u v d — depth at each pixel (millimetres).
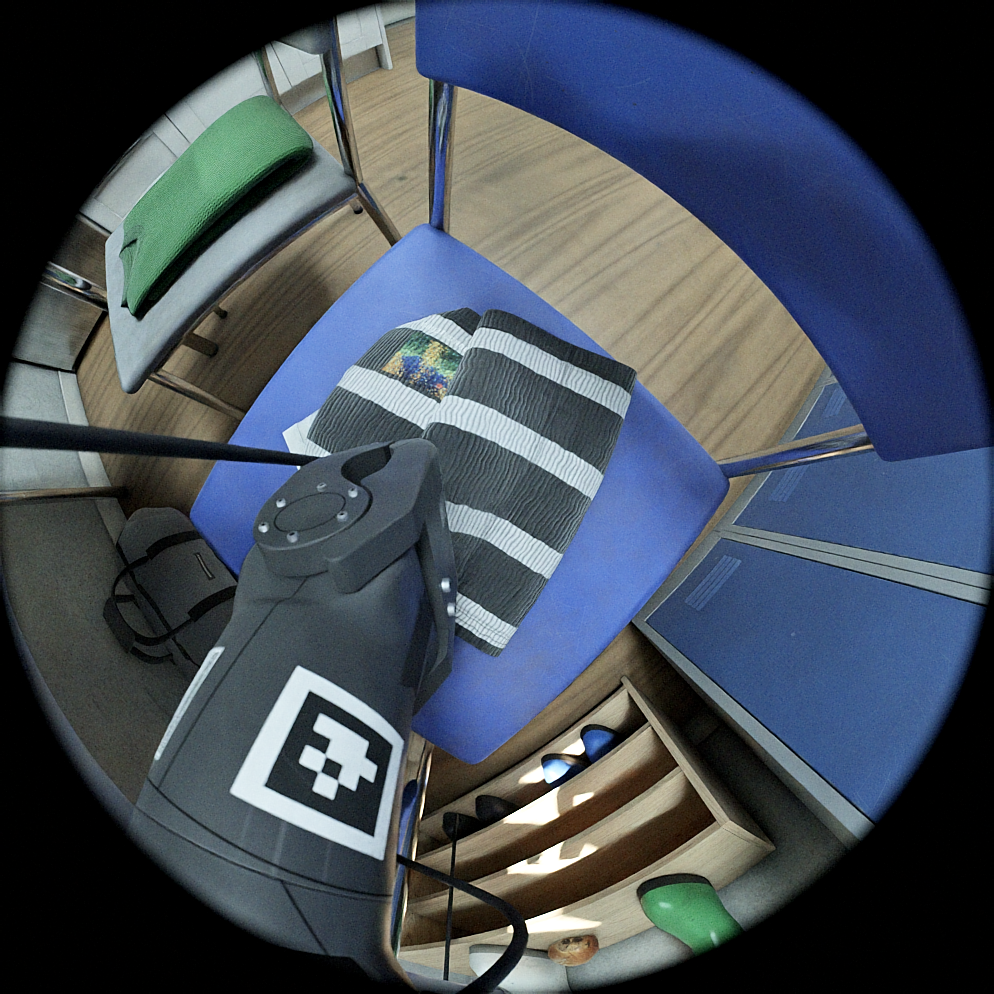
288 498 120
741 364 774
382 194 728
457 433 229
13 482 329
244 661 64
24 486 369
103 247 480
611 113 100
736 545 645
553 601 306
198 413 734
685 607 637
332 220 727
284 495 122
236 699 55
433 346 265
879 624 249
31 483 398
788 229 94
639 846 452
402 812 251
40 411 485
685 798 449
